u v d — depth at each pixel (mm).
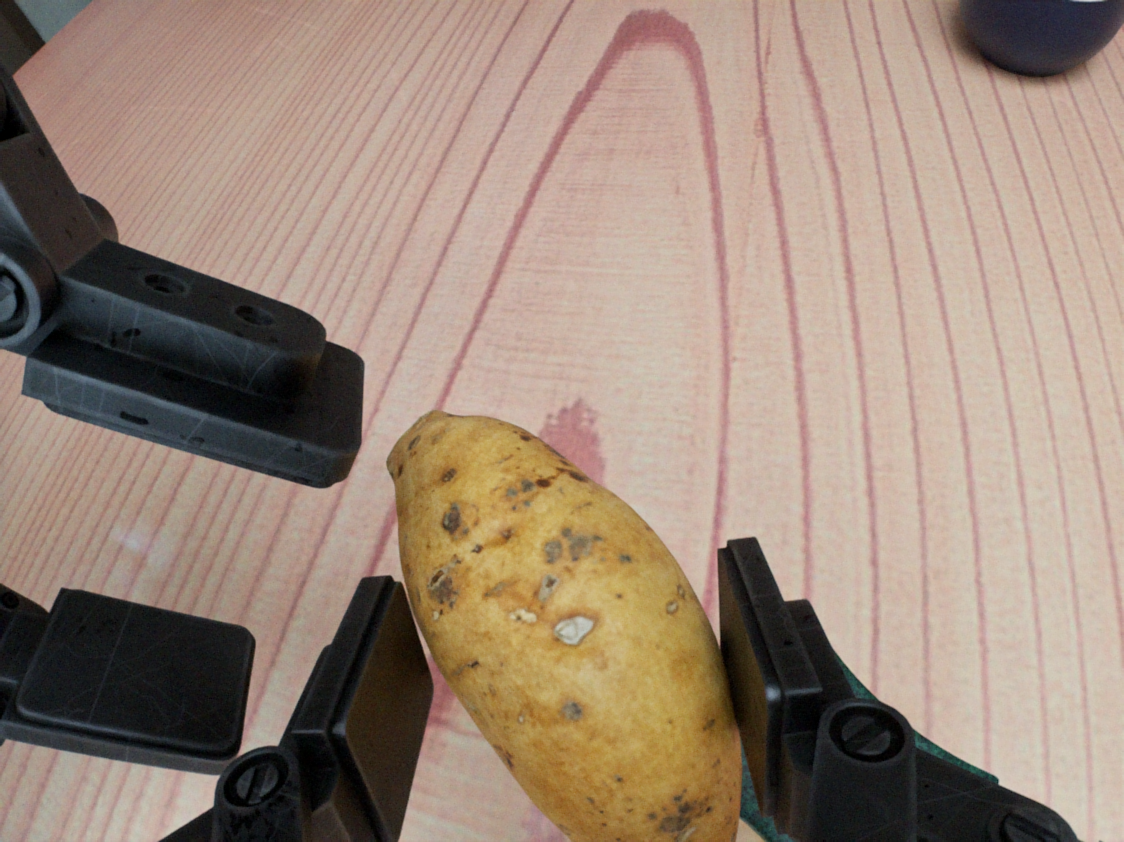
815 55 417
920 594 241
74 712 99
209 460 332
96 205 84
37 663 102
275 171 454
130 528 319
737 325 317
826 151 368
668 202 367
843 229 336
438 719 248
